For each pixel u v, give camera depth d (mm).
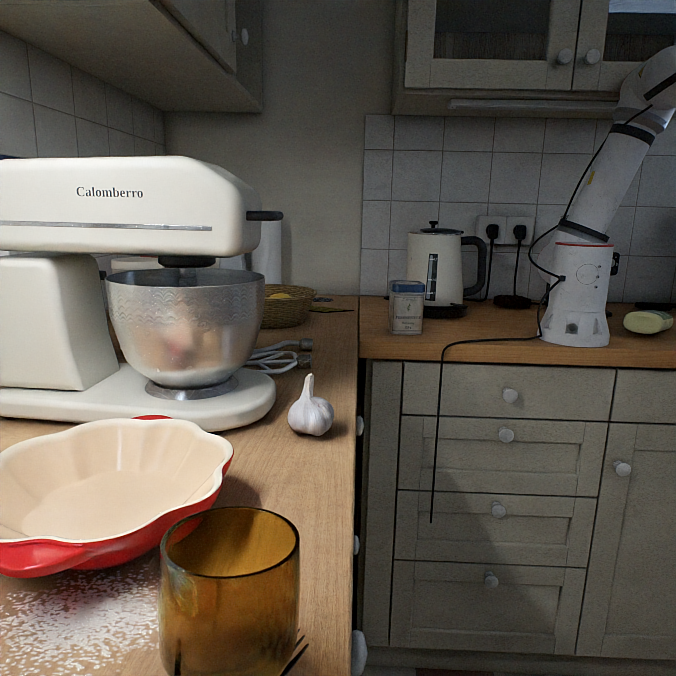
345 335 1178
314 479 549
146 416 580
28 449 502
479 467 1216
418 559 1269
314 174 1652
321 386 837
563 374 1151
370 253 1694
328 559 425
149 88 1309
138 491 499
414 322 1194
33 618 357
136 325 616
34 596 377
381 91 1591
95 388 703
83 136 1160
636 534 1240
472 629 1316
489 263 1629
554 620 1302
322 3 1542
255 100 1501
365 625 1317
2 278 656
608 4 1224
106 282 639
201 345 628
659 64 1057
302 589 391
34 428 657
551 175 1620
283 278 1731
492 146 1607
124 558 382
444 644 1321
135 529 372
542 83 1266
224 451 502
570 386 1157
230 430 665
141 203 615
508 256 1680
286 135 1629
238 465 575
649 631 1299
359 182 1653
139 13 795
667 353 1112
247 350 685
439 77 1271
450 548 1259
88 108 1178
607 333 1140
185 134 1639
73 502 478
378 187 1646
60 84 1066
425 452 1213
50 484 496
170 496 491
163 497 489
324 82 1591
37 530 435
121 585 390
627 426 1173
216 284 793
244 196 629
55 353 672
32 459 499
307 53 1574
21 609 365
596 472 1201
